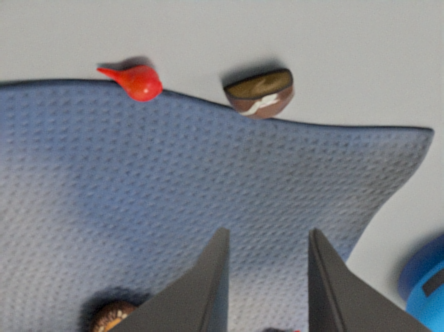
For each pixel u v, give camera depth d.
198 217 0.483
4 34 0.379
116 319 0.493
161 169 0.452
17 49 0.386
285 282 0.536
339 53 0.436
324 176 0.488
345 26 0.426
